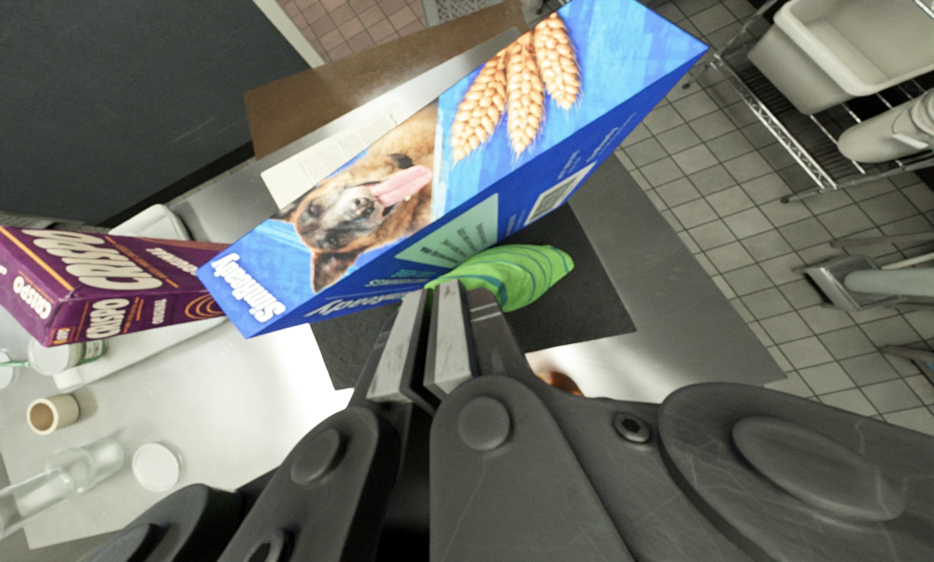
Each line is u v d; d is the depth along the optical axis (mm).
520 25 762
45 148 1070
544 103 108
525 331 308
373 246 122
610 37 104
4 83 837
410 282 247
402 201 119
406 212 119
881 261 914
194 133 1229
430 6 1038
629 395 287
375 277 156
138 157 1252
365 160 124
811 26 845
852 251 932
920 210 898
